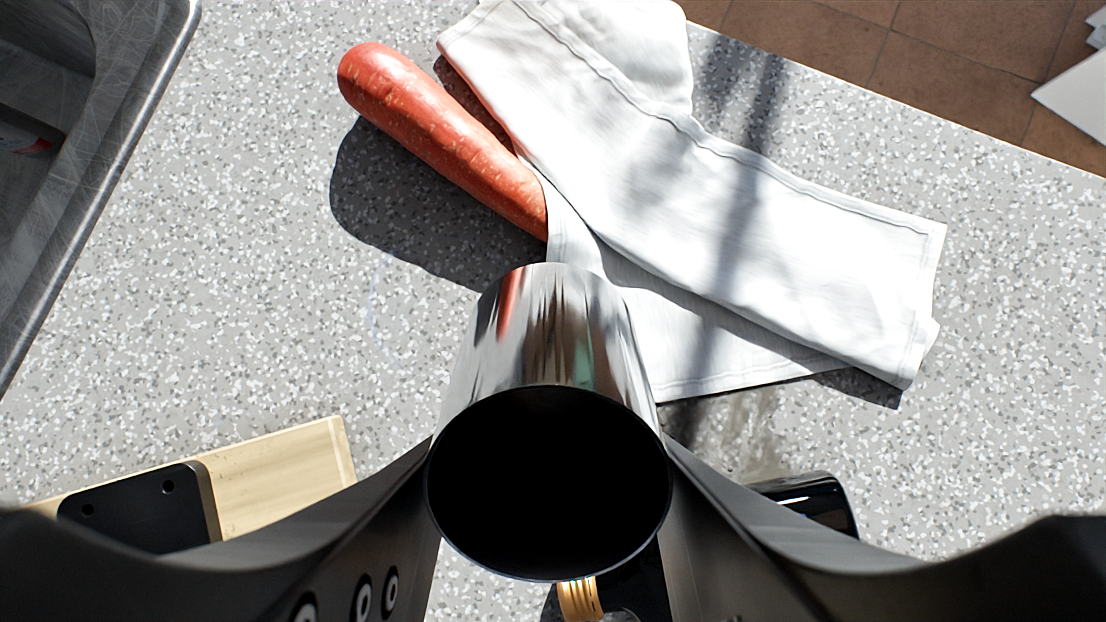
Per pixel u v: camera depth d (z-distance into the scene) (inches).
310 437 12.07
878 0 51.09
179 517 11.55
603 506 5.50
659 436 4.41
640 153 12.33
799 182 13.10
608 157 13.07
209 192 13.41
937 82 50.15
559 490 5.89
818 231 12.79
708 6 51.34
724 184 12.86
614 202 12.66
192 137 13.57
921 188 13.10
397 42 13.74
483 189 12.18
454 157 12.03
